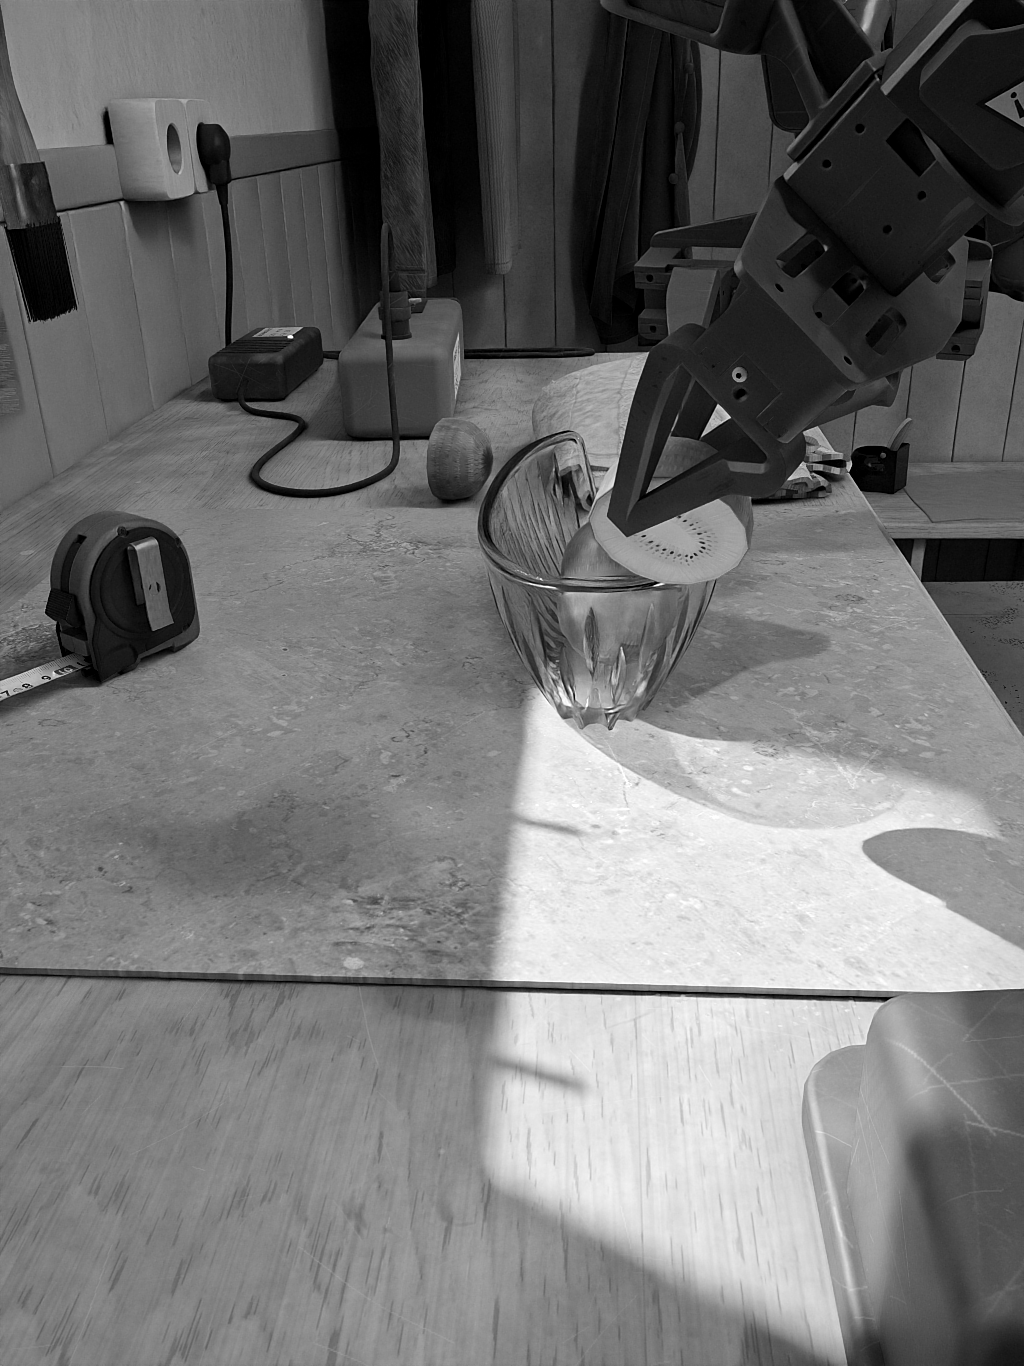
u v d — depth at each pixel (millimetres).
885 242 322
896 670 547
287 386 1114
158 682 557
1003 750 477
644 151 2066
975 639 855
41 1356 256
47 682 560
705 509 393
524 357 1279
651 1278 269
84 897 403
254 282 1429
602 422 782
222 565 701
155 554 546
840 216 324
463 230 2263
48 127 915
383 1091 323
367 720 516
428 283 1854
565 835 430
